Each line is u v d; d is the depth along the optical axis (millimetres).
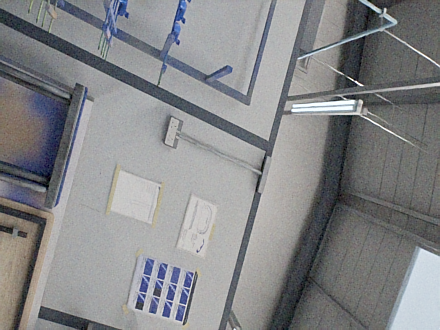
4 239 1905
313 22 5976
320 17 6001
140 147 2140
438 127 4727
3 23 1911
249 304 6524
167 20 2124
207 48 2196
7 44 1926
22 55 1947
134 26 2080
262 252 6512
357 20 6371
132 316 2203
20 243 1937
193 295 2290
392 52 5808
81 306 2122
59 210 2012
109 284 2154
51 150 1963
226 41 2222
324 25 6486
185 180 2222
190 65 2178
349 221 6163
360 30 6401
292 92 6427
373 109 6073
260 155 2333
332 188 6496
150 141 2152
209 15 2184
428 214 4681
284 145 6465
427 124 4911
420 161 4940
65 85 1971
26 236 1907
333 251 6266
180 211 2229
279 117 2345
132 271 2182
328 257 6332
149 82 2122
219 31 2206
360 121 6376
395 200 5292
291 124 6469
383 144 5711
